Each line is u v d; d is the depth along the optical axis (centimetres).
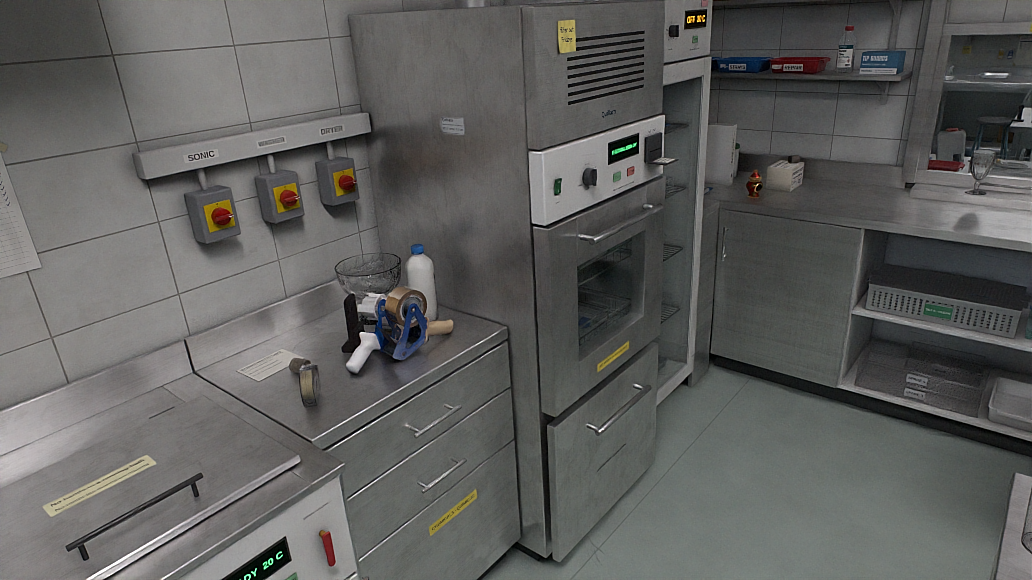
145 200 163.1
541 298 185.3
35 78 140.6
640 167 208.8
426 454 180.0
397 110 196.2
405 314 177.9
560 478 209.7
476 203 188.3
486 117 175.1
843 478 262.8
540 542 223.6
